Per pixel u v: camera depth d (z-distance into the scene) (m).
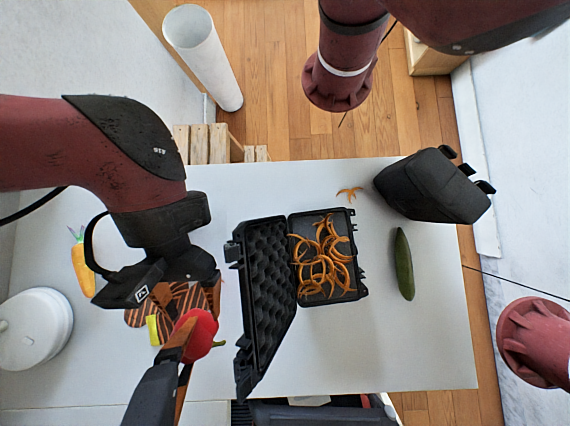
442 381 0.369
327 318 0.383
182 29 0.806
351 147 1.185
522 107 0.870
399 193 0.336
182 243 0.230
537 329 0.345
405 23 0.157
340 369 0.372
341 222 0.335
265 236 0.253
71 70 0.432
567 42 0.721
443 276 0.392
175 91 0.821
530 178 0.851
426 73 1.221
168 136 0.192
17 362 0.347
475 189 0.268
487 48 0.132
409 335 0.379
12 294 0.391
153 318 0.378
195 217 0.228
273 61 1.255
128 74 0.585
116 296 0.162
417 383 0.369
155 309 0.384
